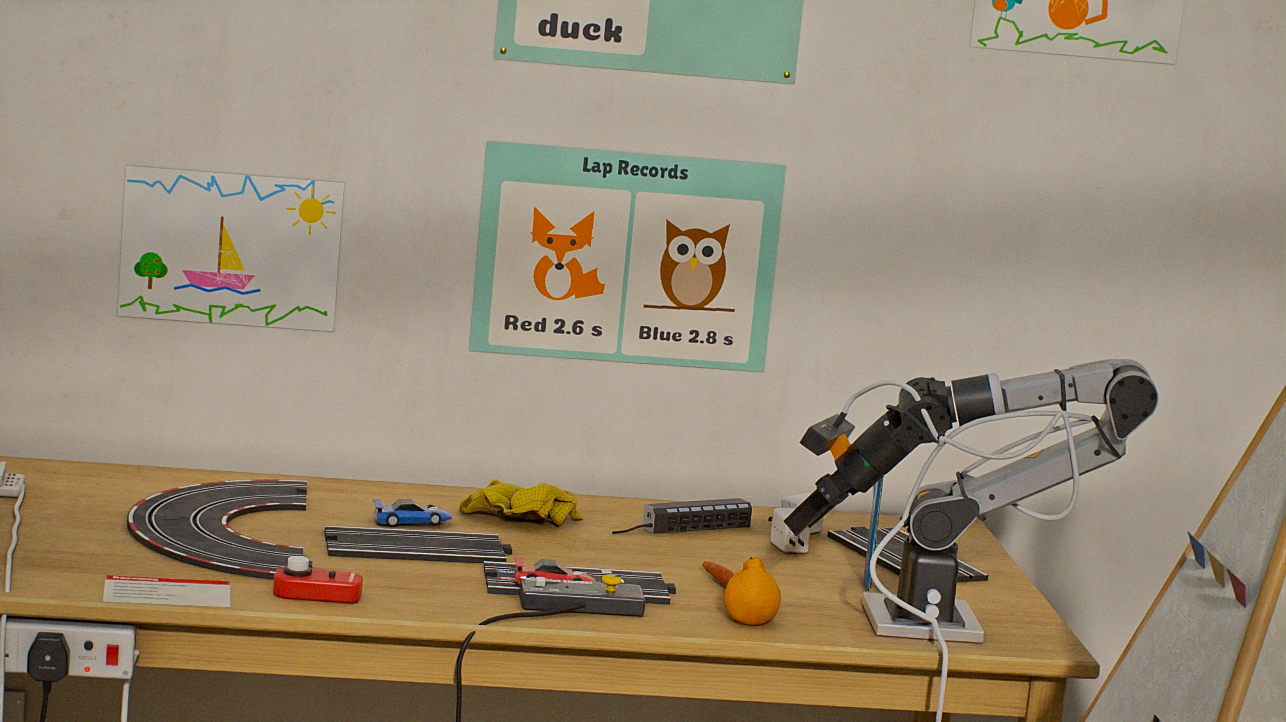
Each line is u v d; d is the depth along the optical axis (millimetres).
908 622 3411
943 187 3914
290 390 3880
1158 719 3142
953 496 3395
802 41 3848
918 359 3965
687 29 3827
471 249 3863
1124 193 3943
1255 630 2790
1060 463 3389
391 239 3849
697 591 3513
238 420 3881
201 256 3825
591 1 3805
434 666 3328
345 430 3900
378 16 3781
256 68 3779
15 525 3489
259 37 3770
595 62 3824
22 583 3277
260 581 3376
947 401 3387
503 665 3337
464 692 4002
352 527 3621
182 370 3858
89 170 3785
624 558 3629
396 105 3809
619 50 3824
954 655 3356
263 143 3802
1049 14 3875
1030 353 3980
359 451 3909
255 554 3458
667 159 3863
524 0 3795
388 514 3667
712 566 3561
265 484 3791
